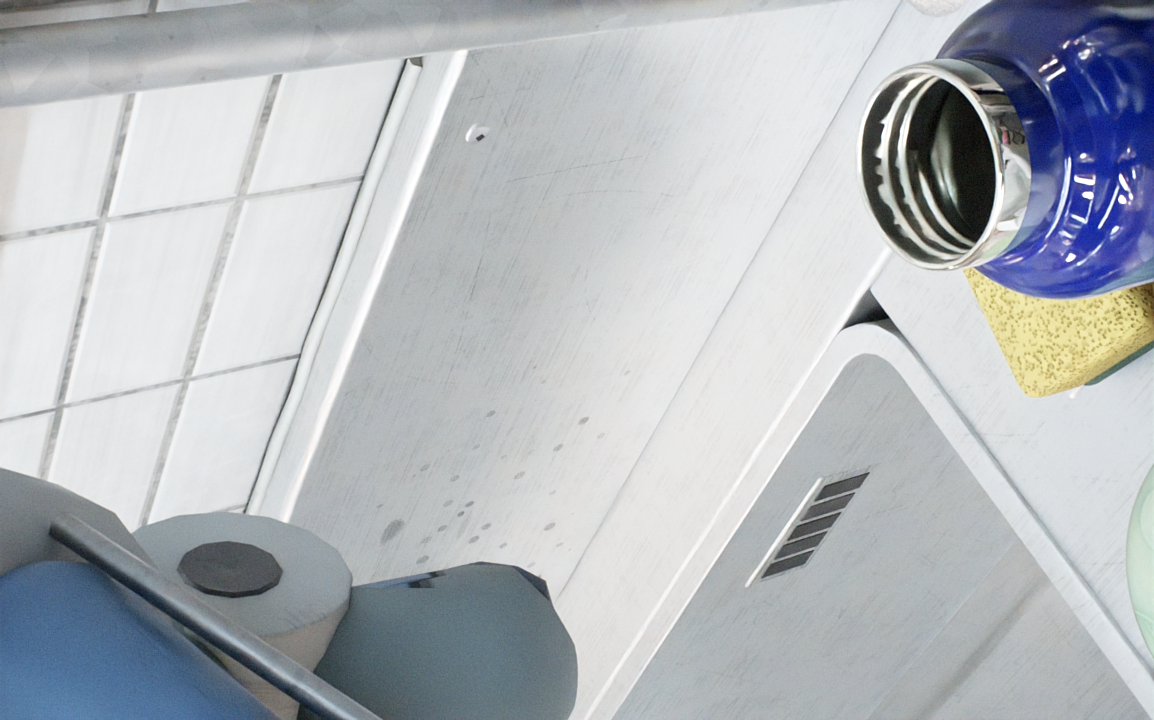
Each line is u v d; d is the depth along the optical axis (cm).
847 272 81.9
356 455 82.4
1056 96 43.3
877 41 77.9
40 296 67.6
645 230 80.0
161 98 62.9
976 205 49.1
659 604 97.9
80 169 63.6
